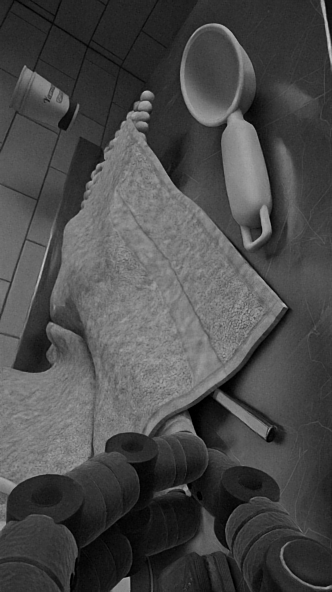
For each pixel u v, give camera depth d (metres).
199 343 0.307
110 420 0.337
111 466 0.144
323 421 0.200
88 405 0.404
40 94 0.711
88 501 0.130
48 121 0.748
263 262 0.283
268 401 0.236
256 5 0.446
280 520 0.145
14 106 0.720
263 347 0.255
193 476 0.166
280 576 0.121
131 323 0.378
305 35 0.336
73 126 0.967
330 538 0.177
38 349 0.704
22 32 0.987
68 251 0.514
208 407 0.282
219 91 0.396
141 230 0.437
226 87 0.395
